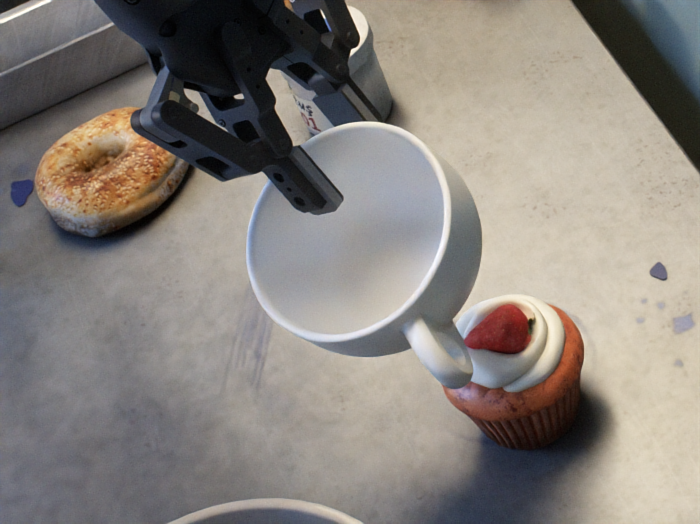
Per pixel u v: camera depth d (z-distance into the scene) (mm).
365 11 1236
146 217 1131
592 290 1011
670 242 1025
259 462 972
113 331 1065
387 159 892
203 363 1032
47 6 1253
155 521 957
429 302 823
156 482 976
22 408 1036
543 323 914
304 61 868
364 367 1005
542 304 929
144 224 1127
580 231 1046
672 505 898
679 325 978
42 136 1211
